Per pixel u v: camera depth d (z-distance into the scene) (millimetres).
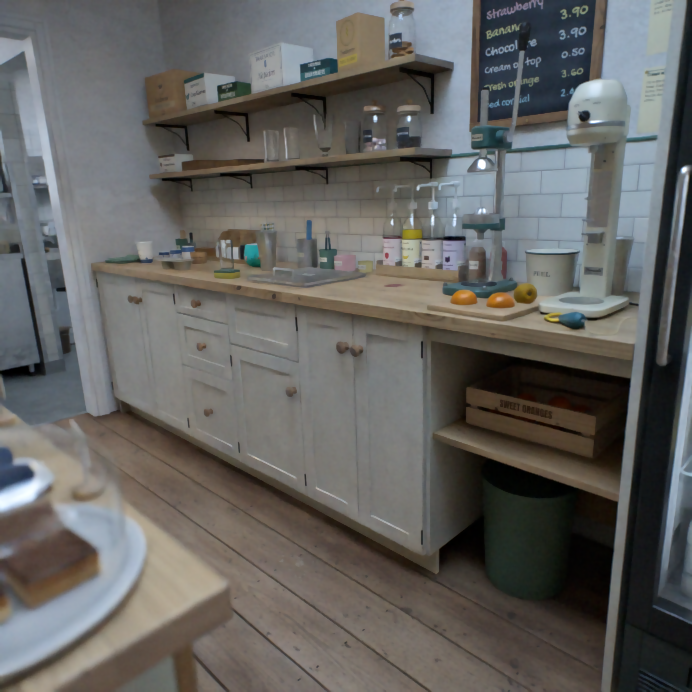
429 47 2055
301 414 2077
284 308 2014
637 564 1266
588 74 1690
